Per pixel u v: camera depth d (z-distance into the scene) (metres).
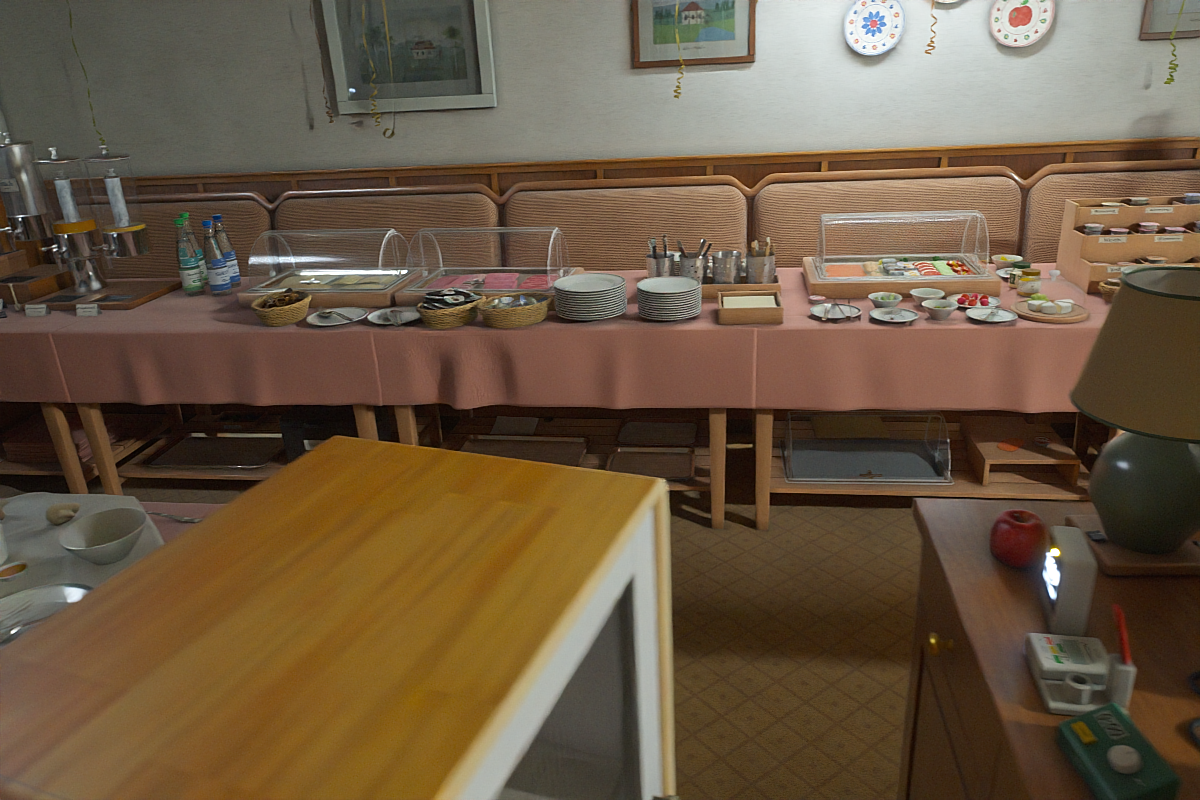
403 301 3.089
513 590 0.641
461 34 3.764
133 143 4.198
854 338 2.631
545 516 0.742
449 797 0.474
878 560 2.783
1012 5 3.418
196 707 0.541
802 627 2.485
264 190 4.181
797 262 3.729
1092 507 1.363
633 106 3.784
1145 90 3.467
